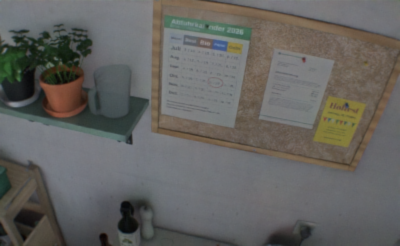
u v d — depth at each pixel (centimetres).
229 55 80.3
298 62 77.4
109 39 85.8
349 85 77.7
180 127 96.8
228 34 77.2
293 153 93.7
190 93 89.1
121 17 81.4
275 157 97.4
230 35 77.2
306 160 93.7
